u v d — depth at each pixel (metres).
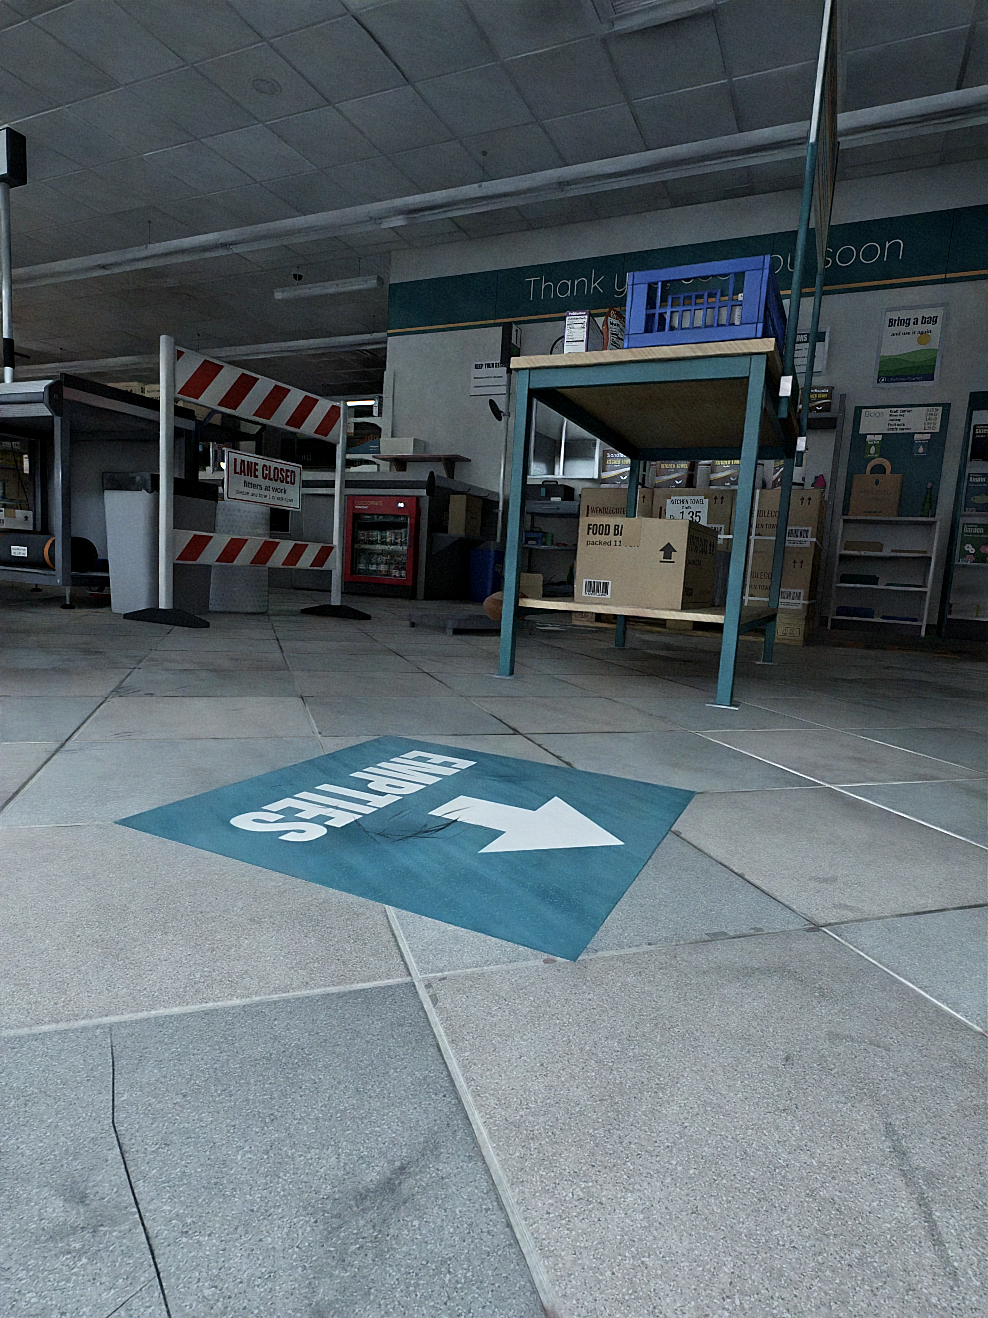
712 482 3.762
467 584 6.126
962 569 5.088
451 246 6.579
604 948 0.528
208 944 0.500
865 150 4.844
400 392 6.933
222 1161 0.323
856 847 0.772
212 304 8.629
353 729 1.164
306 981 0.463
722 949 0.538
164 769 0.889
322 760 0.969
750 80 4.237
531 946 0.523
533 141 4.960
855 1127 0.369
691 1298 0.276
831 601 5.147
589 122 4.715
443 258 6.623
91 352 11.153
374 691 1.518
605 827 0.780
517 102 4.562
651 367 1.619
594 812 0.827
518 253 6.311
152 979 0.456
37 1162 0.317
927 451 5.060
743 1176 0.334
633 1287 0.278
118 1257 0.278
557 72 4.271
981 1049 0.440
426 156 5.223
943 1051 0.435
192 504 2.937
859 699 1.847
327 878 0.612
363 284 6.968
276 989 0.453
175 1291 0.266
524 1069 0.395
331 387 12.374
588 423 2.174
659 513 3.765
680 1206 0.315
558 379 1.713
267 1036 0.408
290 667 1.778
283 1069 0.383
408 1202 0.308
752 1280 0.285
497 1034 0.423
